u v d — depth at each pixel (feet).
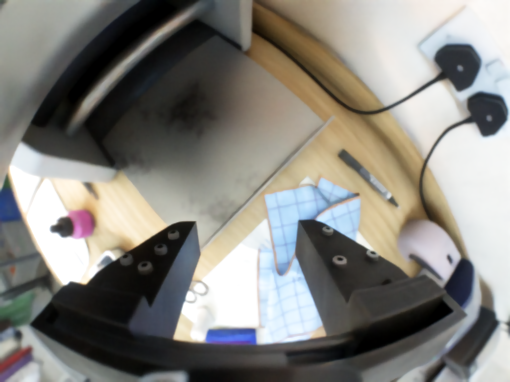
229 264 0.911
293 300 0.909
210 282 0.906
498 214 0.504
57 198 0.857
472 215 0.706
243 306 0.911
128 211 0.894
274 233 0.912
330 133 0.936
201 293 0.898
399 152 0.892
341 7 0.548
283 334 0.901
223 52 0.814
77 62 0.386
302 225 0.369
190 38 0.821
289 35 0.821
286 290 0.894
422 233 0.780
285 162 0.765
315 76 0.937
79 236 0.765
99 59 0.797
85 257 0.873
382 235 0.944
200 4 0.588
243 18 0.639
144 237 0.896
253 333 0.861
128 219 0.894
